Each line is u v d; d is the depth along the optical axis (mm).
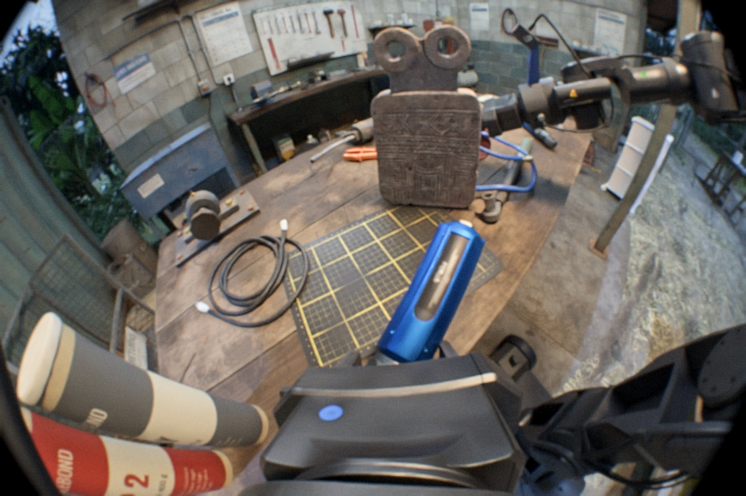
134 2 610
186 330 302
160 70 1155
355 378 94
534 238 316
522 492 372
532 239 315
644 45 814
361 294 304
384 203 436
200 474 117
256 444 181
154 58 1055
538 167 448
